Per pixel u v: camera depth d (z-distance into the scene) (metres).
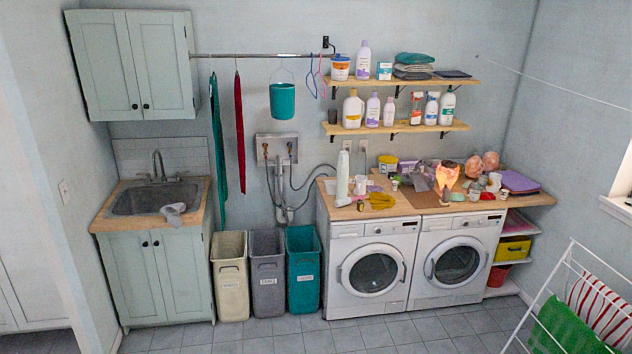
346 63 2.391
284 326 2.660
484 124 2.987
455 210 2.447
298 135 2.689
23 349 2.430
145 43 2.067
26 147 1.665
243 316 2.676
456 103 2.866
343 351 2.483
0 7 1.465
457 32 2.631
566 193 2.489
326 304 2.663
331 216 2.303
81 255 2.034
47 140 1.758
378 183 2.728
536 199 2.562
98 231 2.136
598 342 1.828
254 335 2.583
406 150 2.968
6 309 2.379
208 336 2.565
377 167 2.989
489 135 3.039
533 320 2.763
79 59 2.038
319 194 2.722
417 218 2.432
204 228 2.394
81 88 2.139
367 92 2.708
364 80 2.474
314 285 2.661
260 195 2.919
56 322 2.487
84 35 2.000
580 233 2.396
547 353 2.156
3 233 2.168
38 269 2.306
